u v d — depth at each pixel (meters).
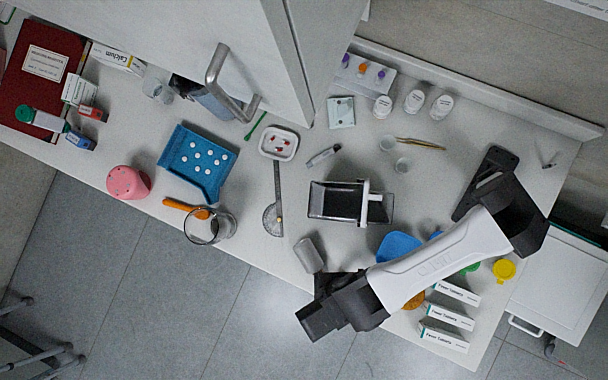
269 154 0.948
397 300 0.512
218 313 1.889
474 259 0.479
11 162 1.769
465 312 0.880
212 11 0.247
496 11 0.607
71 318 2.004
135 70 0.984
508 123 0.884
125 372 1.946
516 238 0.457
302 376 1.815
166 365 1.916
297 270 0.940
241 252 0.963
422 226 0.902
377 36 0.846
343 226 0.929
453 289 0.831
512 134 0.882
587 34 0.570
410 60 0.855
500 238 0.465
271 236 0.954
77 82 0.963
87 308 1.993
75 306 2.003
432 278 0.497
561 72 0.684
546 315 1.200
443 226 0.895
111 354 1.962
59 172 2.052
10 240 1.953
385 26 0.792
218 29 0.275
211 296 1.898
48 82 1.039
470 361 0.873
